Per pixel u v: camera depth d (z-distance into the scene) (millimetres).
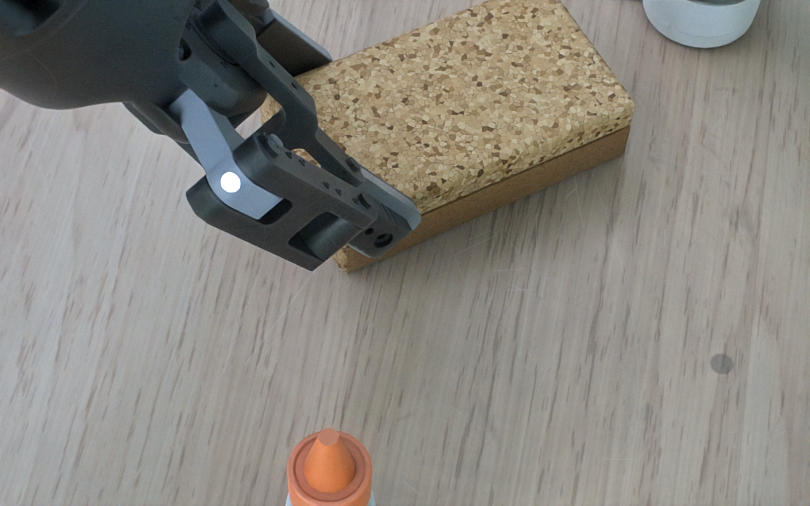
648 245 540
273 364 512
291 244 446
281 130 456
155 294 524
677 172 556
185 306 522
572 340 521
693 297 530
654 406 509
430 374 512
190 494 489
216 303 523
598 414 507
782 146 563
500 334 521
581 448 501
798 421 508
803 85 577
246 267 530
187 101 427
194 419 502
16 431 497
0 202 540
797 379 516
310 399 506
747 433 506
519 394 510
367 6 589
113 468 492
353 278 530
